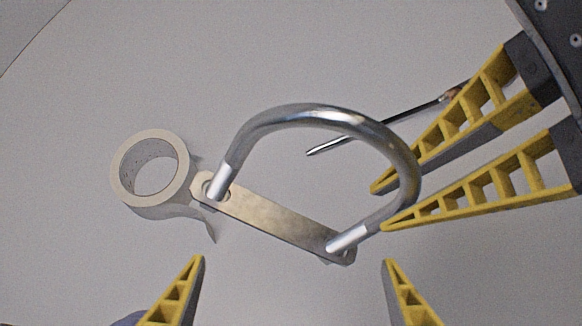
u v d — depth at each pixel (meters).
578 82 0.118
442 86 0.531
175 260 0.432
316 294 0.413
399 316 0.140
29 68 0.582
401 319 0.137
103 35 0.601
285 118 0.162
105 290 0.415
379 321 0.397
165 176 0.480
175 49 0.575
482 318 0.390
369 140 0.157
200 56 0.566
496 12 0.604
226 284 0.419
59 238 0.443
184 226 0.450
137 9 0.625
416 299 0.148
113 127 0.516
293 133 0.502
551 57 0.139
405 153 0.160
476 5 0.610
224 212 0.234
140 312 0.355
